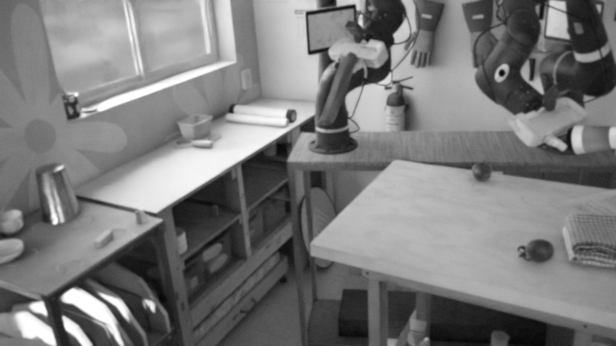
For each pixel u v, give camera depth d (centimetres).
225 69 317.6
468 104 295.6
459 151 215.0
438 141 226.5
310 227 262.4
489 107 291.1
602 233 133.8
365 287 311.7
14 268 178.7
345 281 318.1
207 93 305.7
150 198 219.9
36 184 217.9
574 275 130.2
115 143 251.3
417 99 307.9
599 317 118.7
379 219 161.0
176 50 298.7
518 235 148.5
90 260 180.8
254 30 338.5
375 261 141.9
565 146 124.9
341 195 355.7
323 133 220.3
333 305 273.6
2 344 132.4
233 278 263.9
